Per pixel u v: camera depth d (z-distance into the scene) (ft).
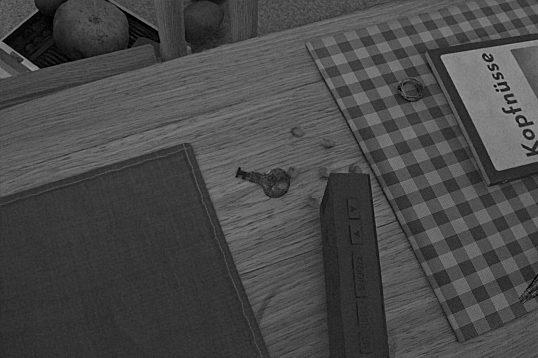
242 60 1.973
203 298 1.603
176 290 1.609
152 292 1.601
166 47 3.137
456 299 1.623
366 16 2.088
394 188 1.771
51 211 1.693
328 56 1.983
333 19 2.073
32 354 1.507
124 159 1.788
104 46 4.630
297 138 1.846
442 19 2.088
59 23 4.580
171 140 1.824
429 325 1.598
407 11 2.110
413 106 1.909
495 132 1.848
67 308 1.569
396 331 1.587
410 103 1.914
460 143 1.856
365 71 1.962
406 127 1.870
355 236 1.479
